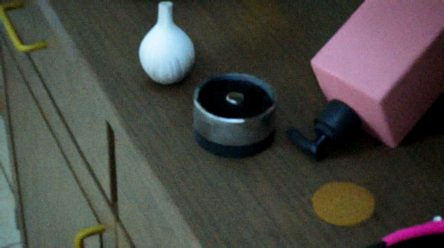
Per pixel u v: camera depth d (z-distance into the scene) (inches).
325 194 31.90
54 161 50.71
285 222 31.13
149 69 35.85
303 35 39.58
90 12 40.49
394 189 32.48
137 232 38.76
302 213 31.47
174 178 32.61
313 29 39.95
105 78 36.89
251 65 37.82
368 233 30.83
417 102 33.60
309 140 33.04
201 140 33.67
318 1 41.68
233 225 30.95
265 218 31.24
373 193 32.30
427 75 33.21
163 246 35.85
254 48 38.74
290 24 40.19
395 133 33.49
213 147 33.40
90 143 42.36
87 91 40.62
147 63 35.80
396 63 32.27
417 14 33.07
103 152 40.62
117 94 36.13
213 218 31.18
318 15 40.80
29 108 53.62
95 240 46.28
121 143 35.40
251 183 32.53
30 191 60.11
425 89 33.58
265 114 32.87
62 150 48.16
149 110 35.44
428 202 32.02
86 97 41.03
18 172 62.65
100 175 42.10
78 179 46.39
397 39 32.77
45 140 51.58
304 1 41.64
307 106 35.90
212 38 39.21
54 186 52.41
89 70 37.29
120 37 39.09
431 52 32.66
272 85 36.85
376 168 33.30
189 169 32.99
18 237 76.01
